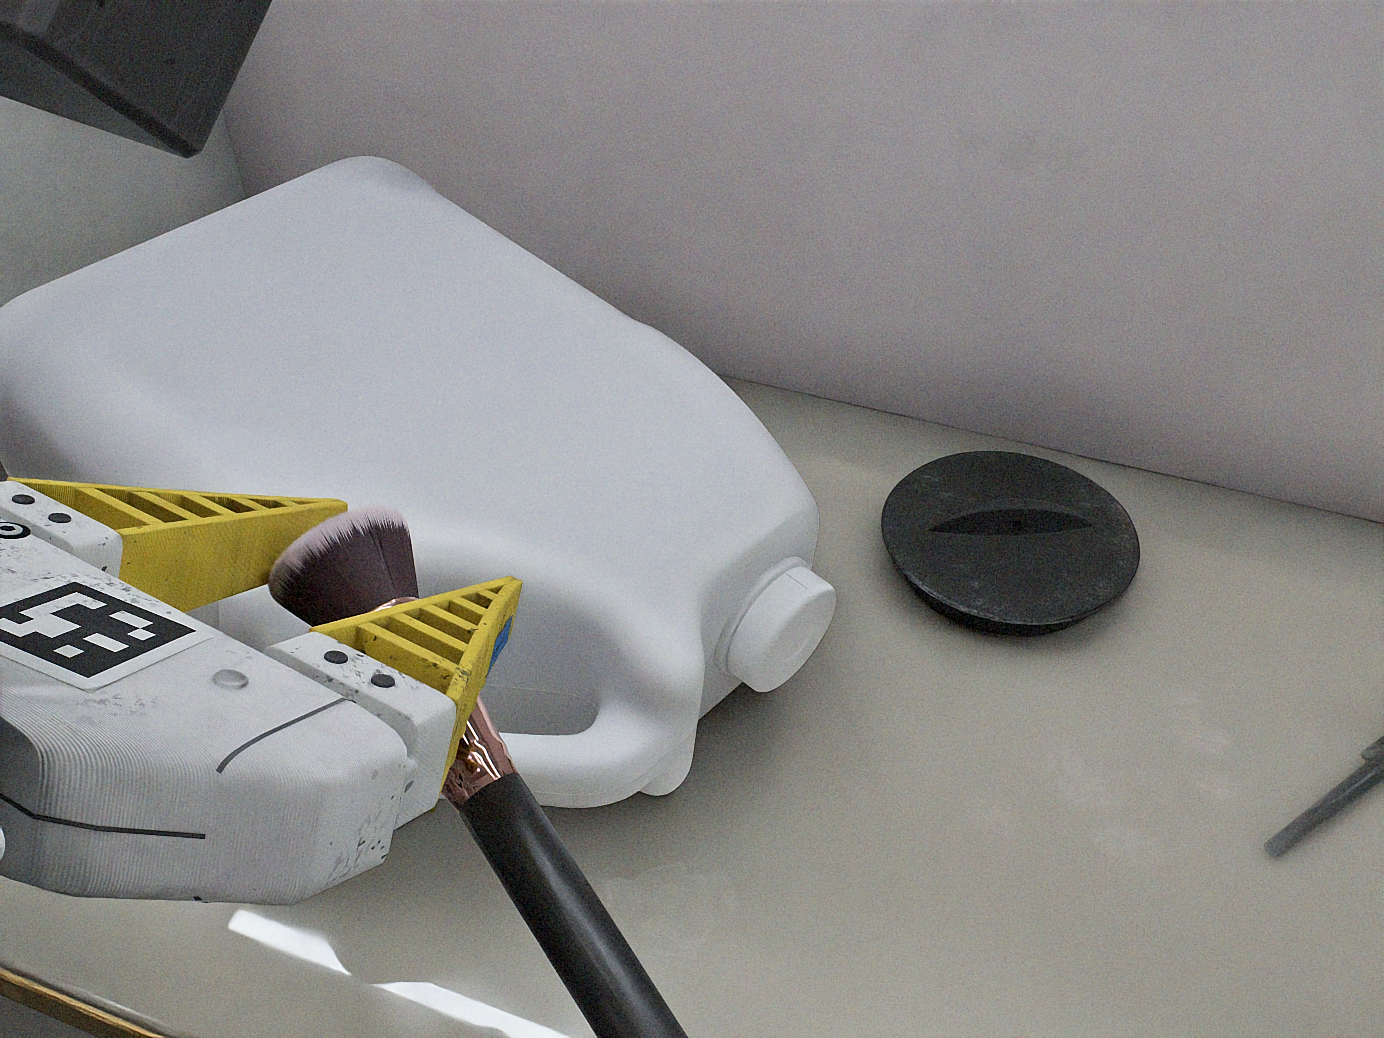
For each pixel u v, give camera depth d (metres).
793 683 0.476
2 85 0.148
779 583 0.415
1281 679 0.476
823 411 0.597
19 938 0.401
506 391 0.413
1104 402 0.551
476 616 0.288
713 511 0.400
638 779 0.387
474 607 0.290
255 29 0.145
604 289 0.611
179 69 0.138
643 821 0.432
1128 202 0.492
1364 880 0.414
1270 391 0.519
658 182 0.563
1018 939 0.399
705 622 0.401
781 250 0.562
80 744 0.194
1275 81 0.446
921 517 0.516
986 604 0.481
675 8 0.509
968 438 0.582
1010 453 0.547
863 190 0.529
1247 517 0.542
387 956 0.396
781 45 0.503
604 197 0.578
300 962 0.395
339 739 0.213
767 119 0.525
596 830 0.429
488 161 0.589
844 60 0.498
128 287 0.434
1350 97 0.440
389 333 0.428
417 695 0.238
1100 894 0.411
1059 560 0.497
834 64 0.500
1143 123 0.471
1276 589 0.511
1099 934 0.400
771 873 0.417
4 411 0.420
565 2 0.525
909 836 0.427
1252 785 0.441
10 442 0.430
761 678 0.418
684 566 0.387
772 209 0.551
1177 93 0.460
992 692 0.472
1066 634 0.493
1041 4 0.458
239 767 0.201
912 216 0.529
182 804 0.199
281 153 0.632
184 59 0.138
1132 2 0.447
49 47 0.124
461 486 0.383
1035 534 0.508
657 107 0.540
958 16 0.471
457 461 0.390
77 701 0.202
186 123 0.141
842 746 0.455
